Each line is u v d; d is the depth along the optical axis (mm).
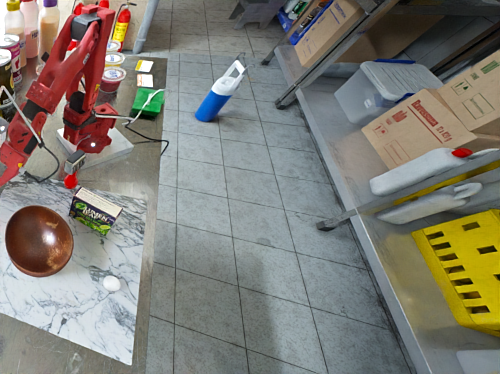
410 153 1083
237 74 1986
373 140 1235
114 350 315
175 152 1558
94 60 334
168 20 2693
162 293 1083
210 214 1284
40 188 480
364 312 973
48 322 341
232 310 1020
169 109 1811
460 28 1308
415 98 1111
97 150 489
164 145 1603
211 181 1404
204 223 1258
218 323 997
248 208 1284
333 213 1224
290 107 1701
